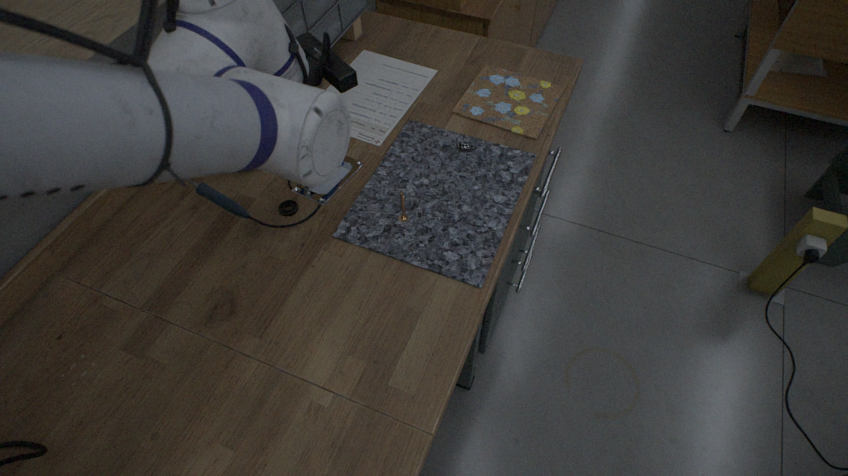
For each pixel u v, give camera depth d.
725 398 1.685
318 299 0.886
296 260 0.935
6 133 0.265
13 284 0.852
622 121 2.497
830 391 1.696
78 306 0.882
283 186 1.043
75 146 0.302
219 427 0.758
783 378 1.723
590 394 1.698
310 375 0.805
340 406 0.775
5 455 0.737
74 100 0.301
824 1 1.890
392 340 0.839
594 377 1.732
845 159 2.007
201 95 0.399
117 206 1.000
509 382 1.725
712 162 2.327
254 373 0.807
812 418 1.644
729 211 2.156
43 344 0.840
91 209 0.948
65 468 0.726
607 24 3.002
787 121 2.487
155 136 0.354
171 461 0.730
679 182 2.256
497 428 1.635
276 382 0.798
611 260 2.014
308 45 0.751
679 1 3.147
